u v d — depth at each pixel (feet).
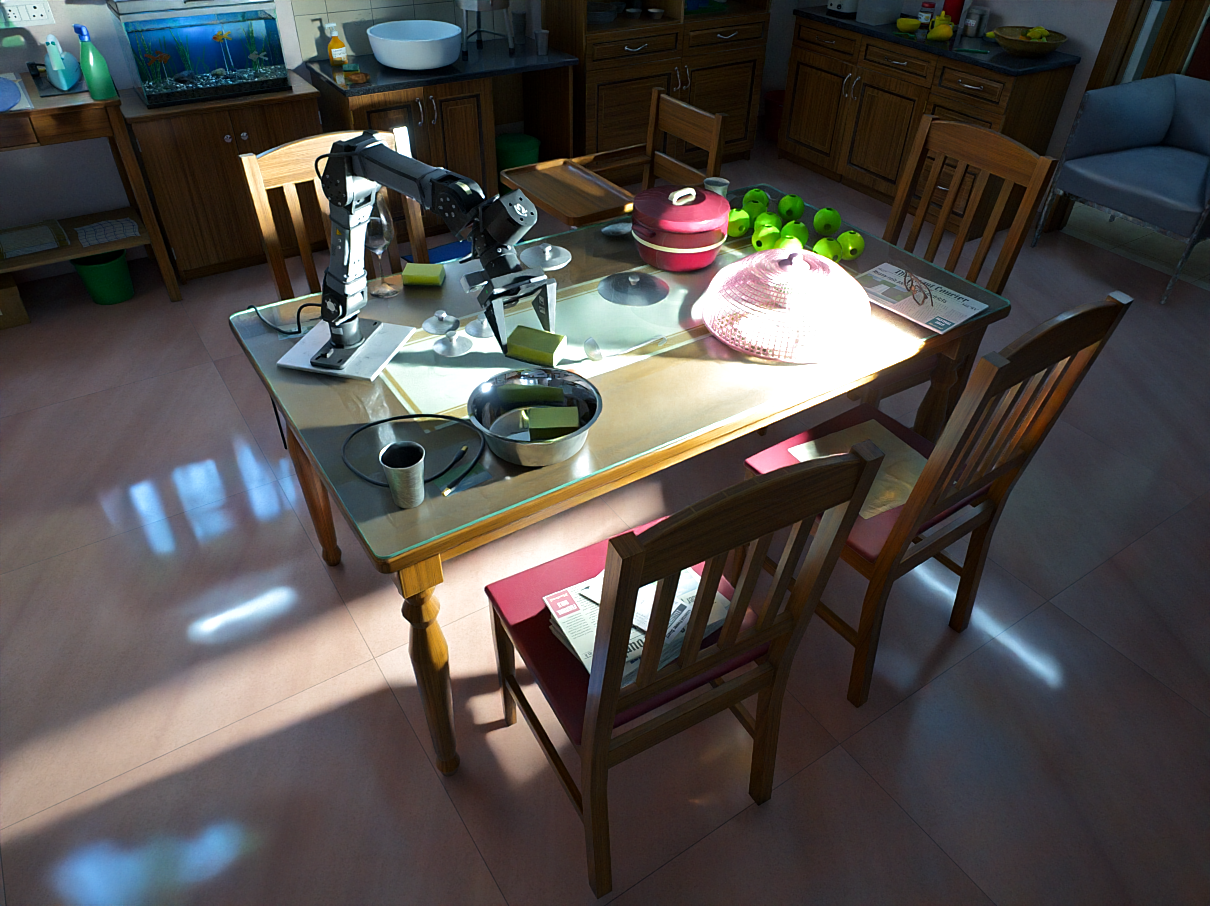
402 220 12.468
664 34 13.576
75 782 5.875
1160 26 15.417
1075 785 6.060
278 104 11.015
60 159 11.070
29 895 5.278
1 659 6.667
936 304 6.460
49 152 10.962
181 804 5.770
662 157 9.017
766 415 5.447
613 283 6.056
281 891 5.338
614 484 5.297
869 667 6.311
